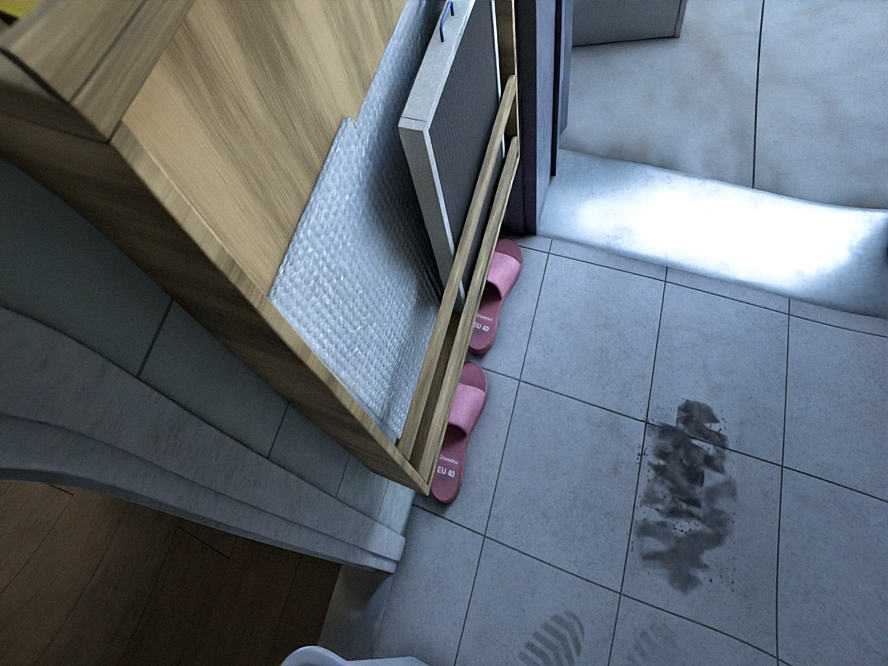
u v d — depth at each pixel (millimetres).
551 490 1032
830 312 1059
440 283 823
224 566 1093
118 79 188
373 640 984
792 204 1166
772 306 1089
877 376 996
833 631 859
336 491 695
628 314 1145
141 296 334
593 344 1133
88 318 298
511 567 991
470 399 1074
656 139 1313
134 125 300
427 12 681
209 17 339
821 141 1222
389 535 935
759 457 979
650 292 1155
